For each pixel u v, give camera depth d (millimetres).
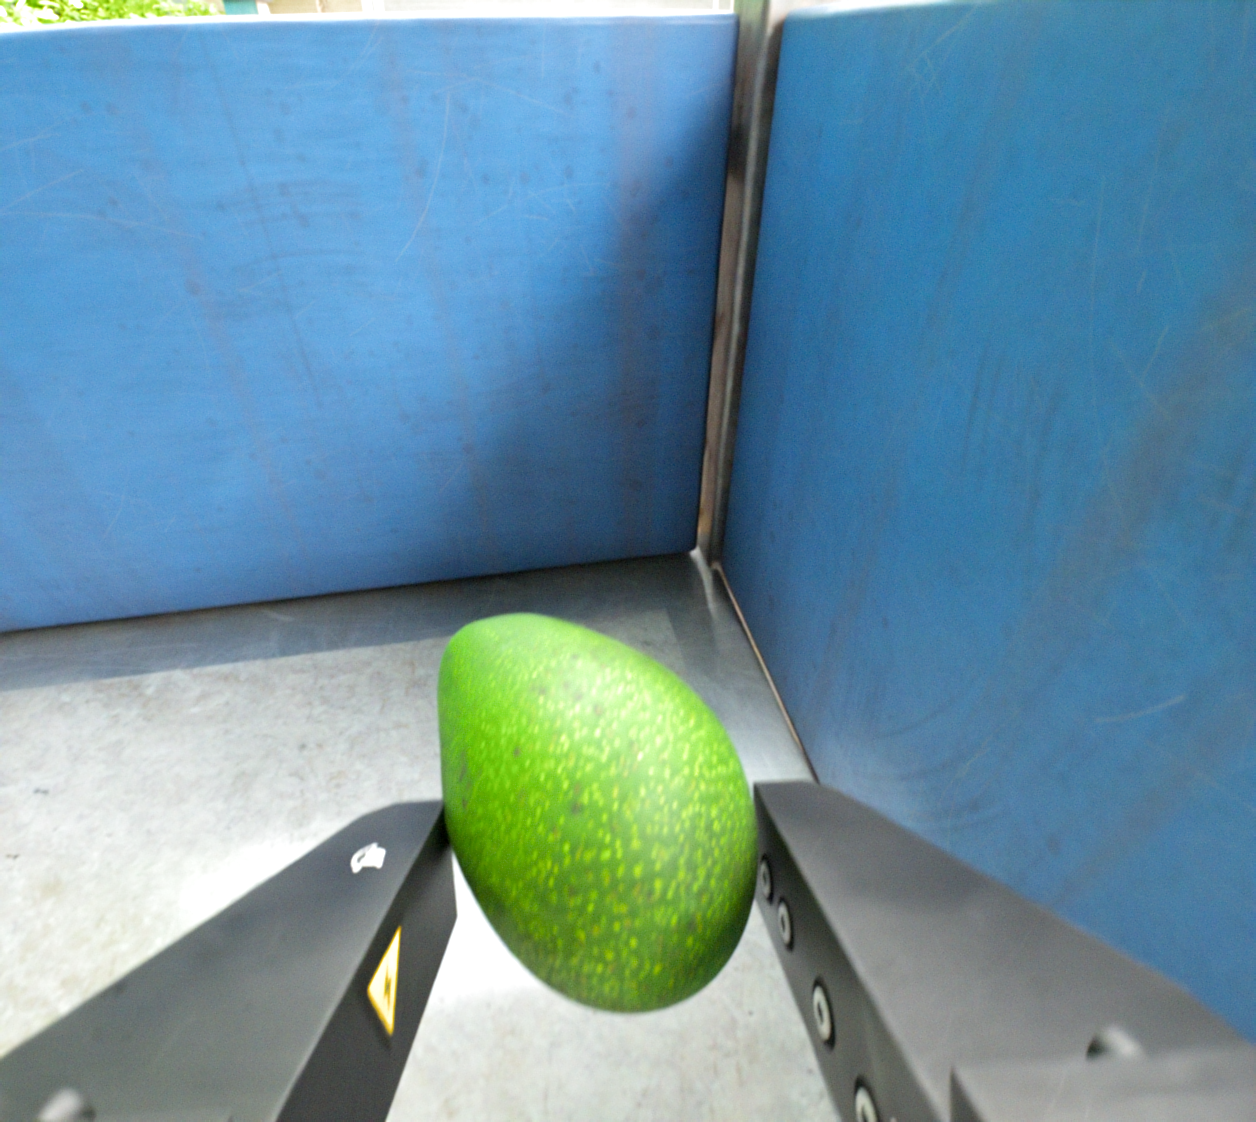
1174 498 129
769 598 376
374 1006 79
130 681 392
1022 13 151
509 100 289
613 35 280
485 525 436
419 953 98
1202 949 134
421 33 268
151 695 384
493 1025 252
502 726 108
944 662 214
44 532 381
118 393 338
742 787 110
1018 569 175
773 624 374
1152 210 127
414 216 312
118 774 341
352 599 455
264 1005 69
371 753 352
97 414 343
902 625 237
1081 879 165
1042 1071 50
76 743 357
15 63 250
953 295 188
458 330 351
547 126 298
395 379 362
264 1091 58
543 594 458
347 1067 71
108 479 368
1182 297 123
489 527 438
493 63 279
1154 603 136
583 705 106
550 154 305
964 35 170
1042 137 150
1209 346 119
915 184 198
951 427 196
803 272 282
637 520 457
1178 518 129
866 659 268
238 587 432
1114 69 130
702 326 374
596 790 96
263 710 375
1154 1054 51
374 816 115
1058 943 74
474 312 346
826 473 284
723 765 108
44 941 275
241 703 379
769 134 303
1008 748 187
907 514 226
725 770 107
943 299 192
